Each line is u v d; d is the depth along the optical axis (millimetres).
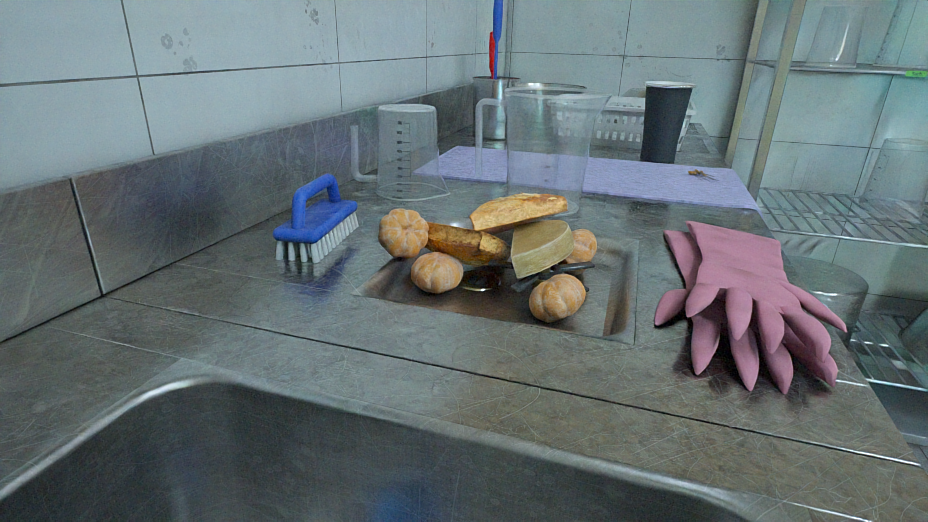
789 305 485
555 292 528
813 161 1756
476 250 584
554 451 341
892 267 1800
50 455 329
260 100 721
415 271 604
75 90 484
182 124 603
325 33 842
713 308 507
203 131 634
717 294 482
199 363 421
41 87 456
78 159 495
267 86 730
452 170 1034
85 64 489
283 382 401
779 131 1754
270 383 400
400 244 604
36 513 320
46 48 455
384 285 587
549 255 570
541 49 1887
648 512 327
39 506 321
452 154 1175
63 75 472
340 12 875
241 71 679
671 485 320
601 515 339
